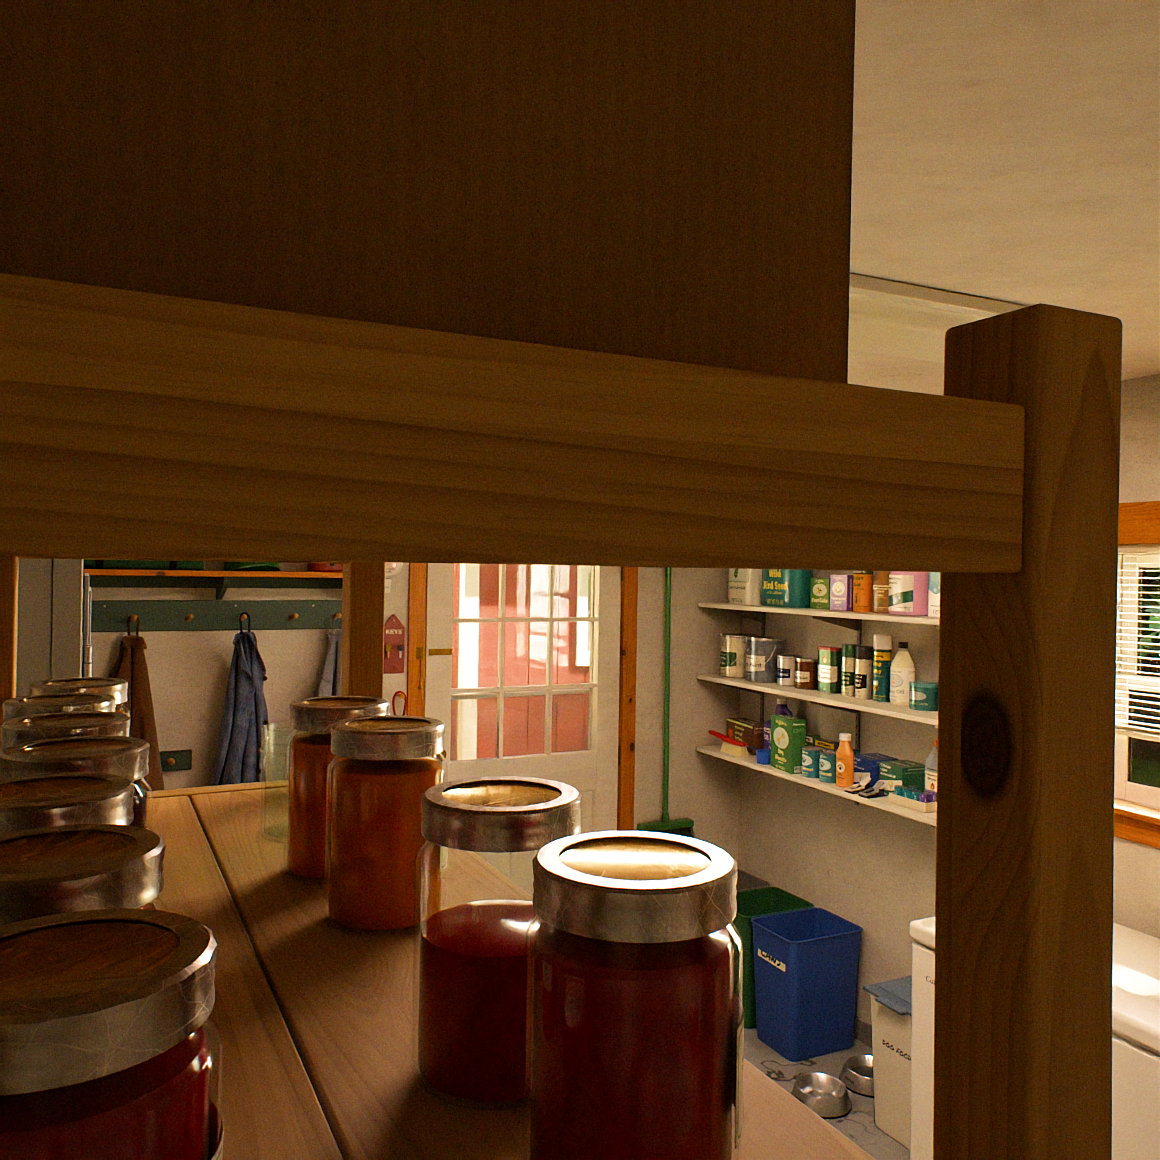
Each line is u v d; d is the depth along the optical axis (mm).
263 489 195
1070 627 296
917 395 273
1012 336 298
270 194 266
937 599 3389
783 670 4130
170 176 254
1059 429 293
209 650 3602
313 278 272
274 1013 504
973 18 1055
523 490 220
